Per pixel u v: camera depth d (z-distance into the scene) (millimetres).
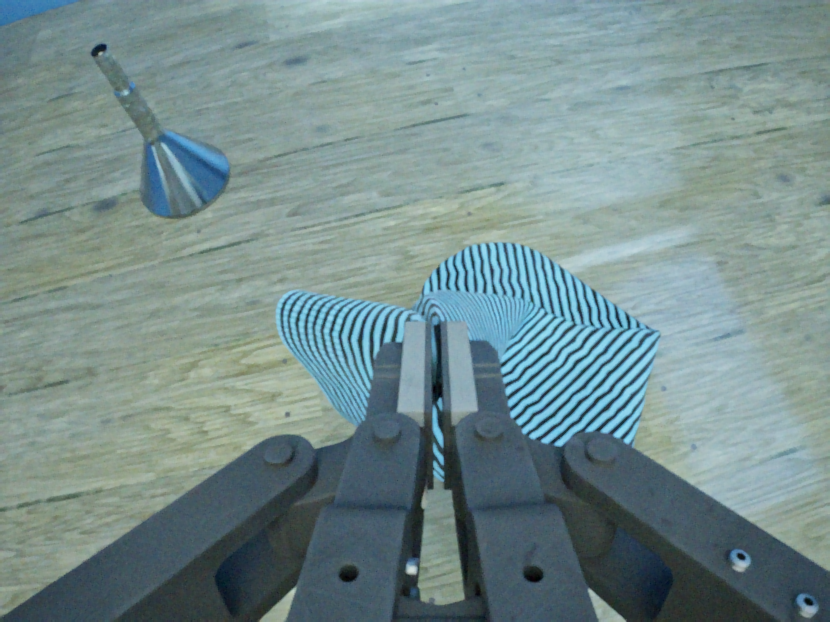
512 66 358
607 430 226
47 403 259
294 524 81
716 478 225
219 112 354
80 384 263
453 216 300
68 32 422
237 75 372
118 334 276
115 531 228
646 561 82
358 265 288
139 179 329
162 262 297
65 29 425
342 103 350
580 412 235
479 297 198
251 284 286
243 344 269
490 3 396
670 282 272
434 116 339
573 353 248
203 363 265
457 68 360
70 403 258
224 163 321
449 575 214
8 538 227
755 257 277
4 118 373
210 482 77
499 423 86
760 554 61
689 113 330
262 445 85
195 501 74
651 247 283
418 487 88
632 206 297
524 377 248
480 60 363
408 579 67
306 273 287
